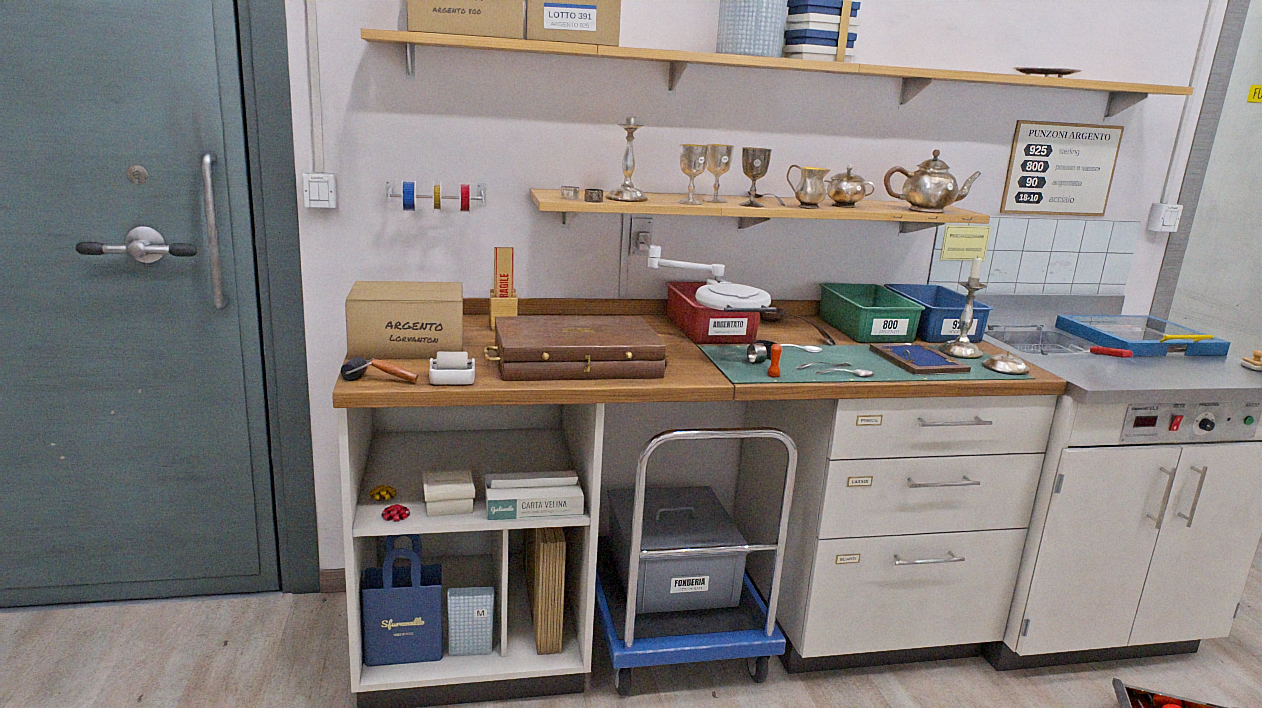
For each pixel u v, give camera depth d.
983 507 2.109
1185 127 2.557
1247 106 3.403
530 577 2.237
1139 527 2.147
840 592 2.102
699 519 2.310
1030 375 2.043
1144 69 2.486
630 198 2.078
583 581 2.034
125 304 2.121
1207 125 2.578
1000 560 2.174
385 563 1.922
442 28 1.909
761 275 2.444
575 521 1.918
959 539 2.126
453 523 1.865
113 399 2.186
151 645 2.202
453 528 1.862
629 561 2.179
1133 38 2.449
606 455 2.523
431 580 2.060
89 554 2.299
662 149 2.274
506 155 2.198
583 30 1.972
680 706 2.097
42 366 2.127
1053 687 2.249
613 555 2.406
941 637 2.214
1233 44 2.511
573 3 1.952
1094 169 2.543
